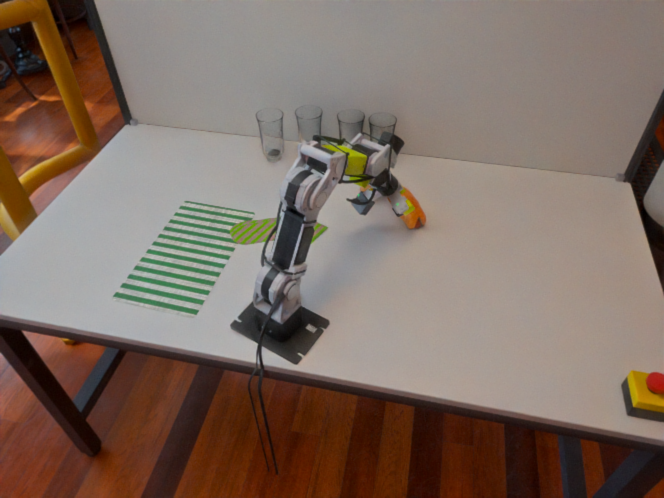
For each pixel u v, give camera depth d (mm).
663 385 927
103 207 1427
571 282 1210
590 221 1361
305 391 1915
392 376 1037
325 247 1304
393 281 1219
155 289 1209
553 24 1251
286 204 975
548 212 1389
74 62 3927
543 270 1238
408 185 1481
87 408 1655
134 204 1435
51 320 1149
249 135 1676
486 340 1096
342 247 1303
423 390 1014
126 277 1239
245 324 1123
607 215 1377
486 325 1124
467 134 1503
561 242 1306
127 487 1676
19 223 1770
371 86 1466
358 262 1265
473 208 1405
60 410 1524
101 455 1753
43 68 3736
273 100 1567
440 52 1357
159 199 1449
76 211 1417
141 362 2014
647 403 931
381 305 1168
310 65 1462
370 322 1134
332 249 1298
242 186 1487
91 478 1698
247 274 1241
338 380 1040
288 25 1397
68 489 1674
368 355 1073
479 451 1746
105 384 1735
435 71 1395
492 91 1398
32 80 3724
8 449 1772
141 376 1970
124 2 1455
